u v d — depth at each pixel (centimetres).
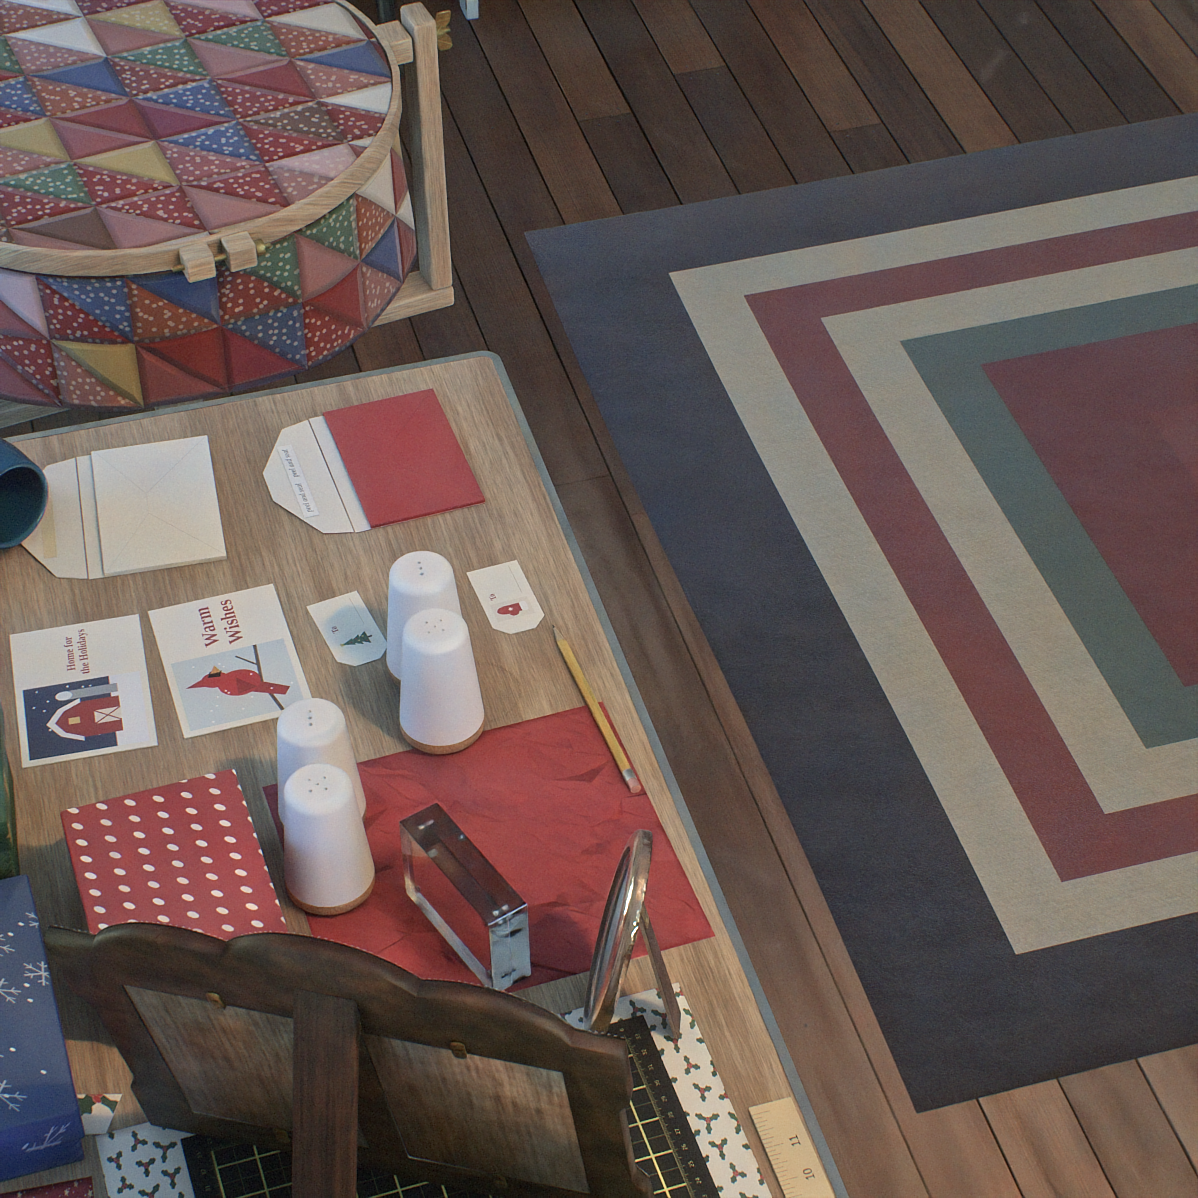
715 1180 162.5
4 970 168.1
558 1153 152.3
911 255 354.7
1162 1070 258.5
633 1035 170.1
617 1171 152.3
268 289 229.7
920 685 296.3
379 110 236.1
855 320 344.6
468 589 201.0
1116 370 336.4
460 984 136.4
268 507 208.1
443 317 347.0
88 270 221.7
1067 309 345.7
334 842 173.6
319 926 177.4
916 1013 263.3
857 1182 249.7
